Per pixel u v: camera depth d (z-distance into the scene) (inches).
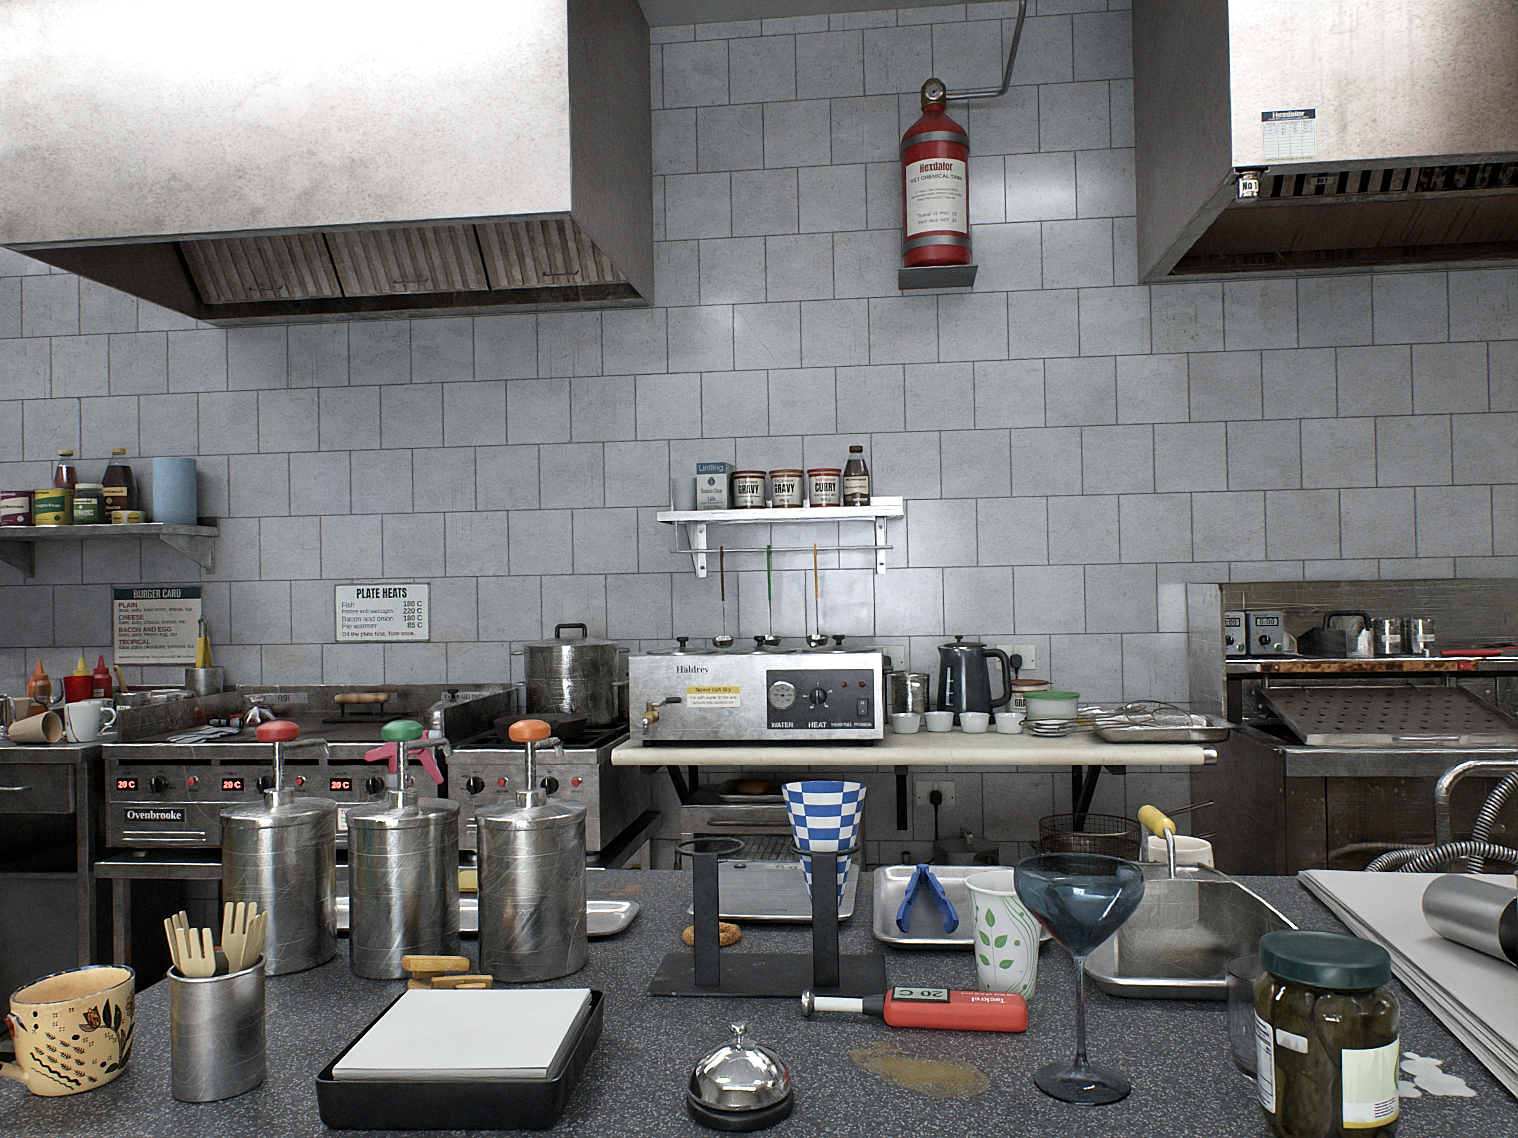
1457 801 95.46
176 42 103.71
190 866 111.66
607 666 123.09
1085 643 127.84
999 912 42.04
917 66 130.54
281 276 132.77
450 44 100.74
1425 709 105.05
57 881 117.21
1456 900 44.93
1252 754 103.28
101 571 141.48
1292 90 91.05
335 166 101.86
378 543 137.41
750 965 46.39
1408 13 90.10
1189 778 126.43
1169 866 48.23
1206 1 97.84
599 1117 33.71
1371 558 124.50
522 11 100.01
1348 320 124.94
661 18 132.11
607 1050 38.59
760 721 105.98
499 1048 34.64
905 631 130.13
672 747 107.41
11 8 105.62
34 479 142.62
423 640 136.44
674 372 133.46
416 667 136.72
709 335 133.02
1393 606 123.47
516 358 135.65
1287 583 124.74
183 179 103.51
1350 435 124.81
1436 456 123.78
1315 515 125.15
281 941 46.66
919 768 129.82
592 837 108.06
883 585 130.46
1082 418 128.09
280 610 138.76
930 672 129.77
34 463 142.64
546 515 135.05
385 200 101.29
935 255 121.55
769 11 130.96
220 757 111.74
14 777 113.37
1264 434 125.84
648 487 133.68
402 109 101.19
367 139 101.54
